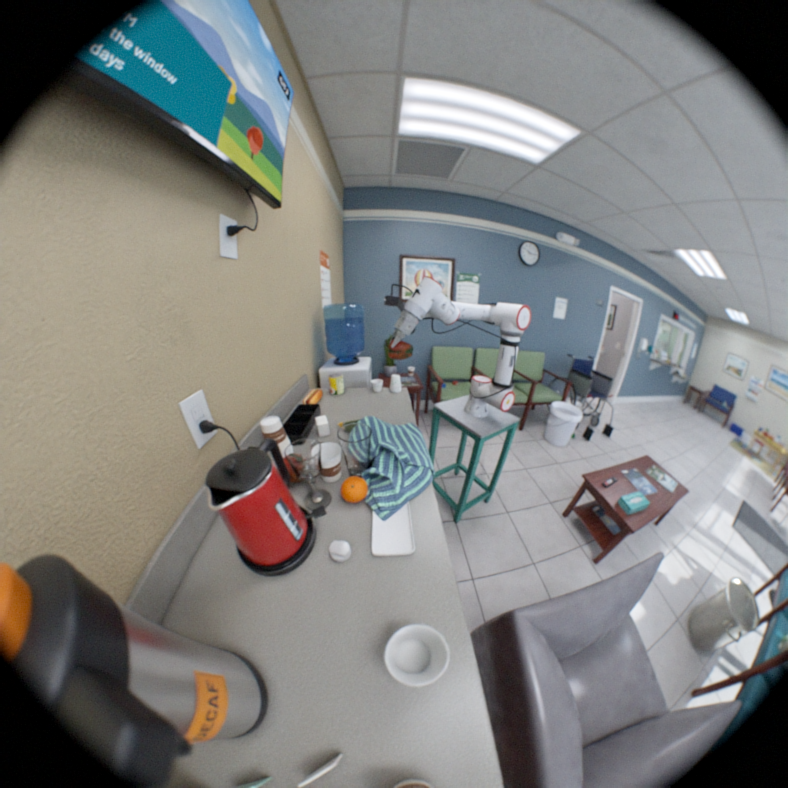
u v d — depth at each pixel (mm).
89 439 132
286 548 315
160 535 234
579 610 312
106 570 97
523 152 906
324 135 859
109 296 150
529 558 1035
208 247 359
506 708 179
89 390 136
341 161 1214
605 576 781
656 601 471
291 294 908
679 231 804
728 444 1436
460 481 1703
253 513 265
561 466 1789
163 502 264
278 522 302
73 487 90
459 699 133
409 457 620
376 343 2477
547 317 2439
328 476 538
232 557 317
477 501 1354
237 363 553
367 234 1941
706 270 991
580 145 610
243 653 162
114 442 179
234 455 312
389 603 286
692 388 2953
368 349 2501
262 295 660
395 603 286
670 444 1848
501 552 1104
